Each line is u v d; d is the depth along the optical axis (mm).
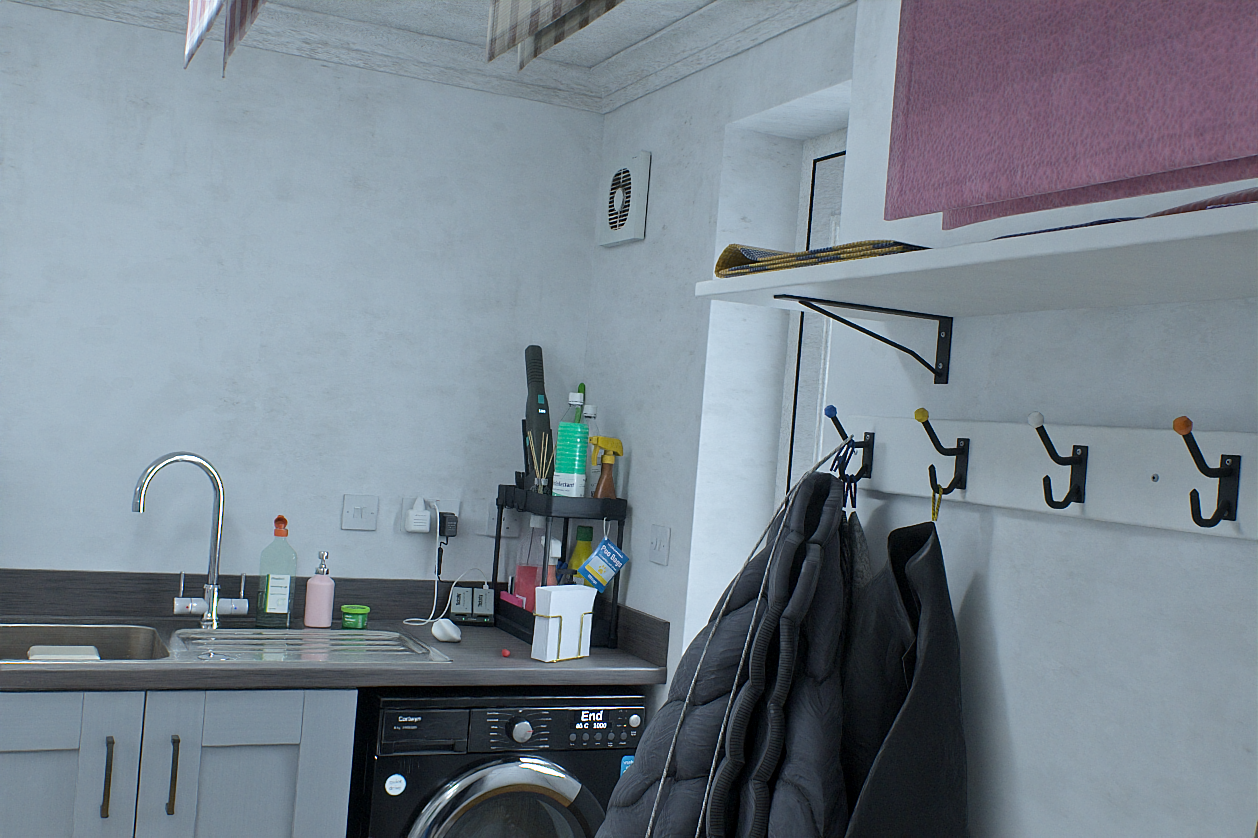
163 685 2478
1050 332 1515
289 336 3156
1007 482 1535
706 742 1672
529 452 3301
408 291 3273
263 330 3130
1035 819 1479
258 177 3114
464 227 3327
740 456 2908
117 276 2993
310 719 2608
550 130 3414
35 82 2910
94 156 2965
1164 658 1333
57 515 2957
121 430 3007
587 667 2841
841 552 1758
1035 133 613
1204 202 1225
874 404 1814
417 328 3285
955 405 1658
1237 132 509
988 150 643
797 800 1549
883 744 1520
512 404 3395
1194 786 1288
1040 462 1488
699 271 2923
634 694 2918
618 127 3389
